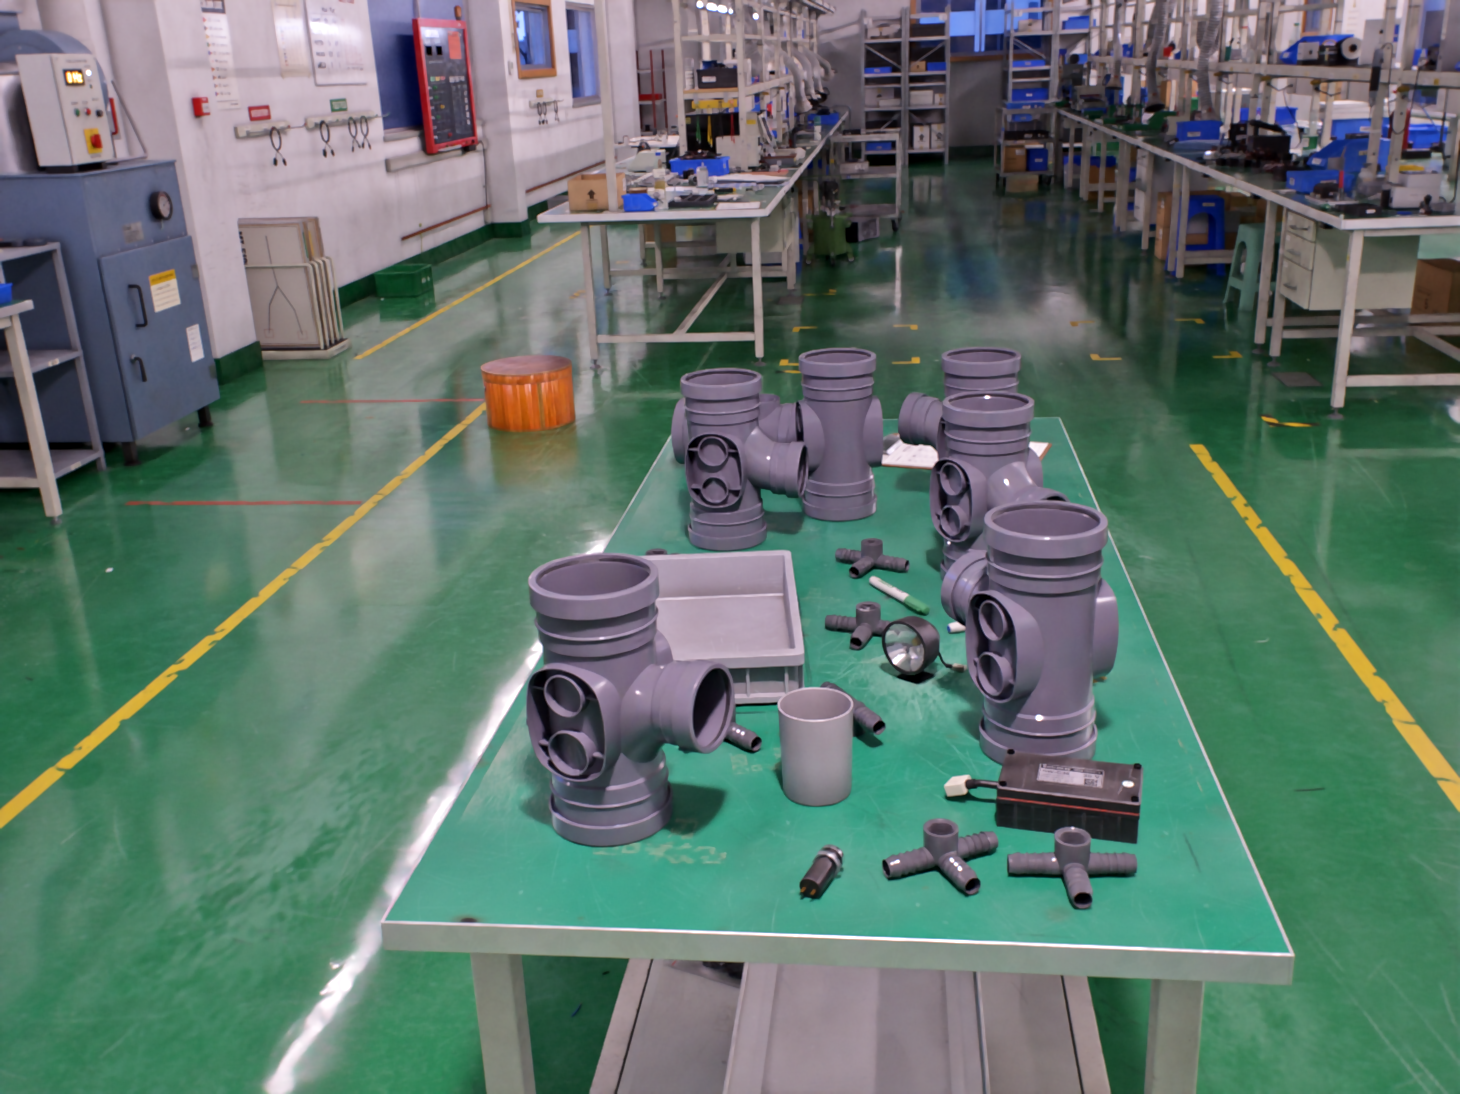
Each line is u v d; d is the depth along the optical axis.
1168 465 5.145
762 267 9.234
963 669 1.703
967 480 1.900
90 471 5.666
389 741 3.285
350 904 2.652
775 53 11.412
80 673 3.741
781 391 6.529
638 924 1.235
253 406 6.663
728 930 1.222
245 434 6.150
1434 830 2.749
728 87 8.970
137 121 6.741
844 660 1.751
